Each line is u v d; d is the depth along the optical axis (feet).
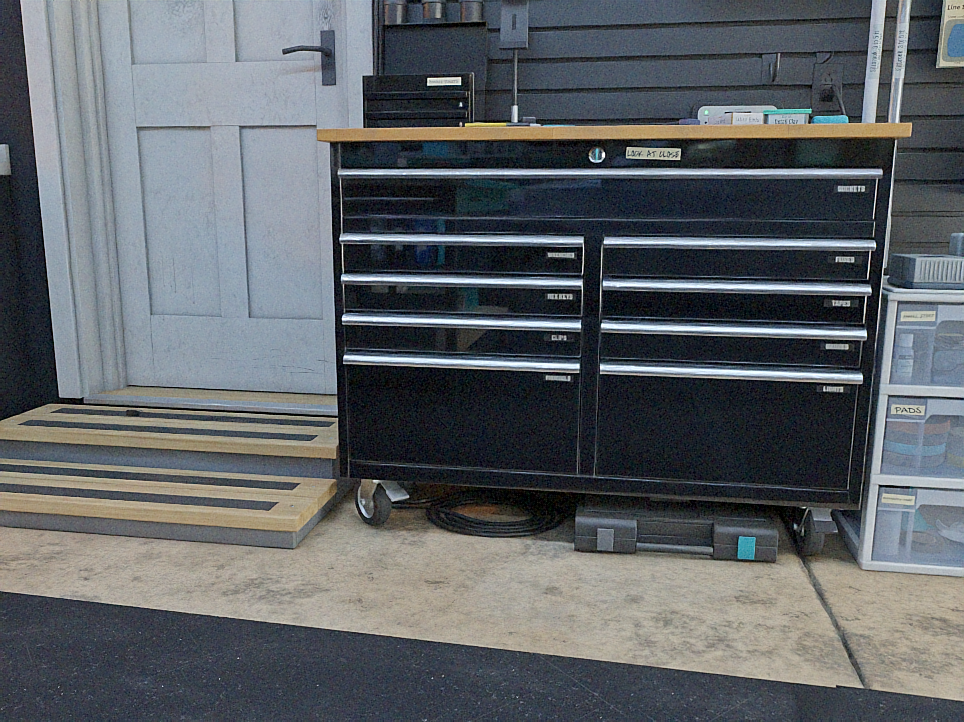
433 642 4.931
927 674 4.646
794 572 5.914
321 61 7.793
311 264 8.257
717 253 5.598
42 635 4.988
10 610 5.288
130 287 8.588
